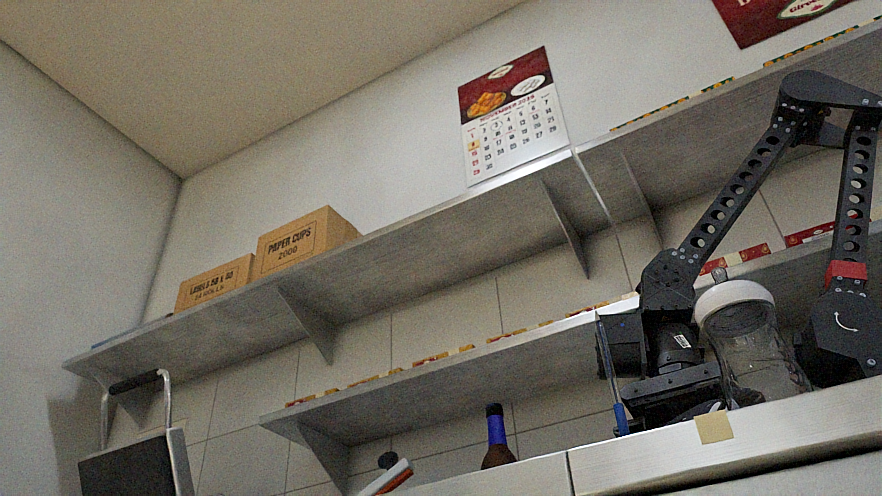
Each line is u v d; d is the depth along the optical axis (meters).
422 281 1.575
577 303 1.376
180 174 2.651
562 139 1.667
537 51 1.919
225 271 1.717
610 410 1.213
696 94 1.243
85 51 2.177
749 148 1.270
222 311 1.636
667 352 0.718
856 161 0.849
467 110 1.937
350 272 1.531
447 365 1.191
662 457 0.495
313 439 1.376
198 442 1.745
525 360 1.186
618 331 0.751
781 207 1.258
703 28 1.631
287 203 2.170
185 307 1.717
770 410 0.474
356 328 1.674
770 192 1.287
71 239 2.099
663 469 0.490
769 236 1.239
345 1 2.079
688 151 1.269
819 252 0.962
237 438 1.678
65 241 2.076
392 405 1.311
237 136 2.505
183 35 2.148
